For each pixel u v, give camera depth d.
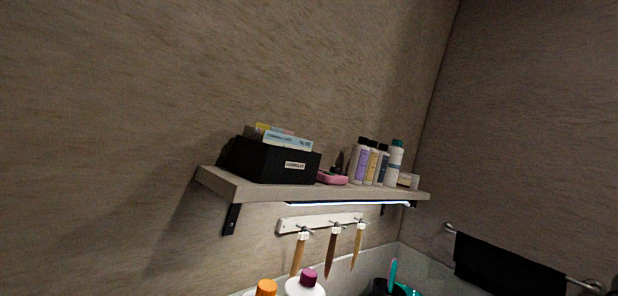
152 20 0.350
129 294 0.391
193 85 0.396
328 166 0.680
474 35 1.073
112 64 0.329
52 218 0.319
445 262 0.996
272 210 0.558
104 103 0.330
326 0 0.571
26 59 0.286
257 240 0.542
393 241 1.086
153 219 0.391
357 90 0.719
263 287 0.451
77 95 0.314
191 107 0.399
